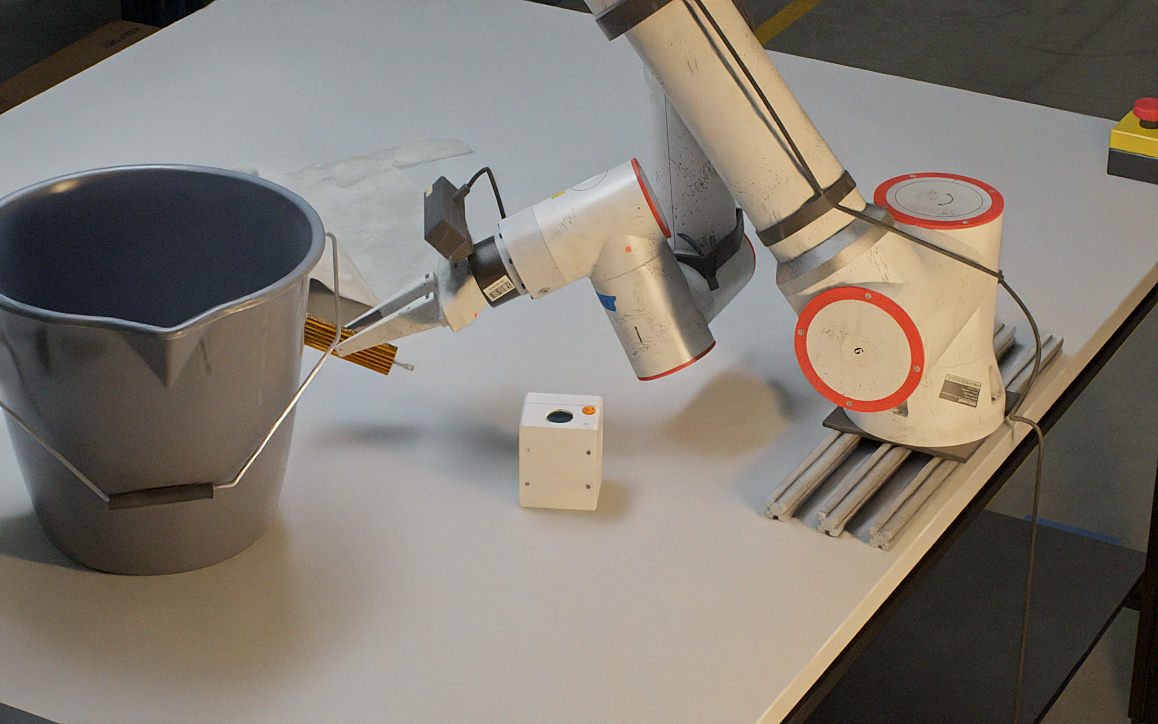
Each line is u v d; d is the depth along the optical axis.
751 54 2.429
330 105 3.380
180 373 2.322
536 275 2.593
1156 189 3.183
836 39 5.741
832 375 2.468
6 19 5.812
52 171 3.207
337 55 3.521
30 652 2.353
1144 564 3.537
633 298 2.596
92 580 2.451
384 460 2.637
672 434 2.683
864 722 3.235
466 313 2.577
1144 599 3.538
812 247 2.441
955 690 3.292
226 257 2.555
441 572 2.466
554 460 2.537
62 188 2.517
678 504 2.570
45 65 4.923
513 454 2.648
